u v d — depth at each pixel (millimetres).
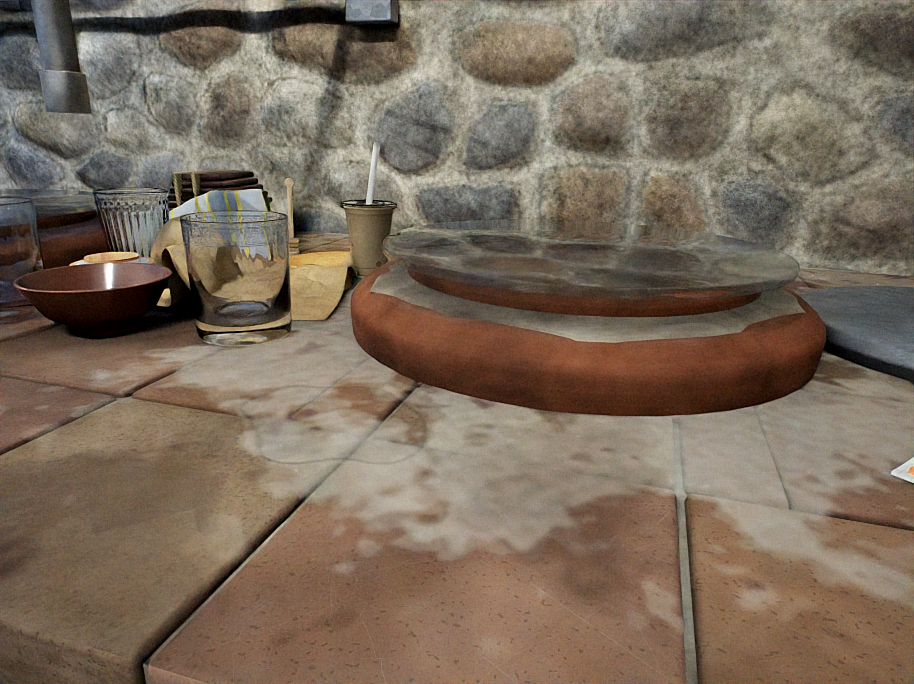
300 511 291
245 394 419
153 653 216
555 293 437
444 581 247
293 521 283
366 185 1090
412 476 323
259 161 1146
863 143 864
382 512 292
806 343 445
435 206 1065
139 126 1193
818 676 208
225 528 277
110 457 334
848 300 618
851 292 654
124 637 216
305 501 308
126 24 1141
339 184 1101
